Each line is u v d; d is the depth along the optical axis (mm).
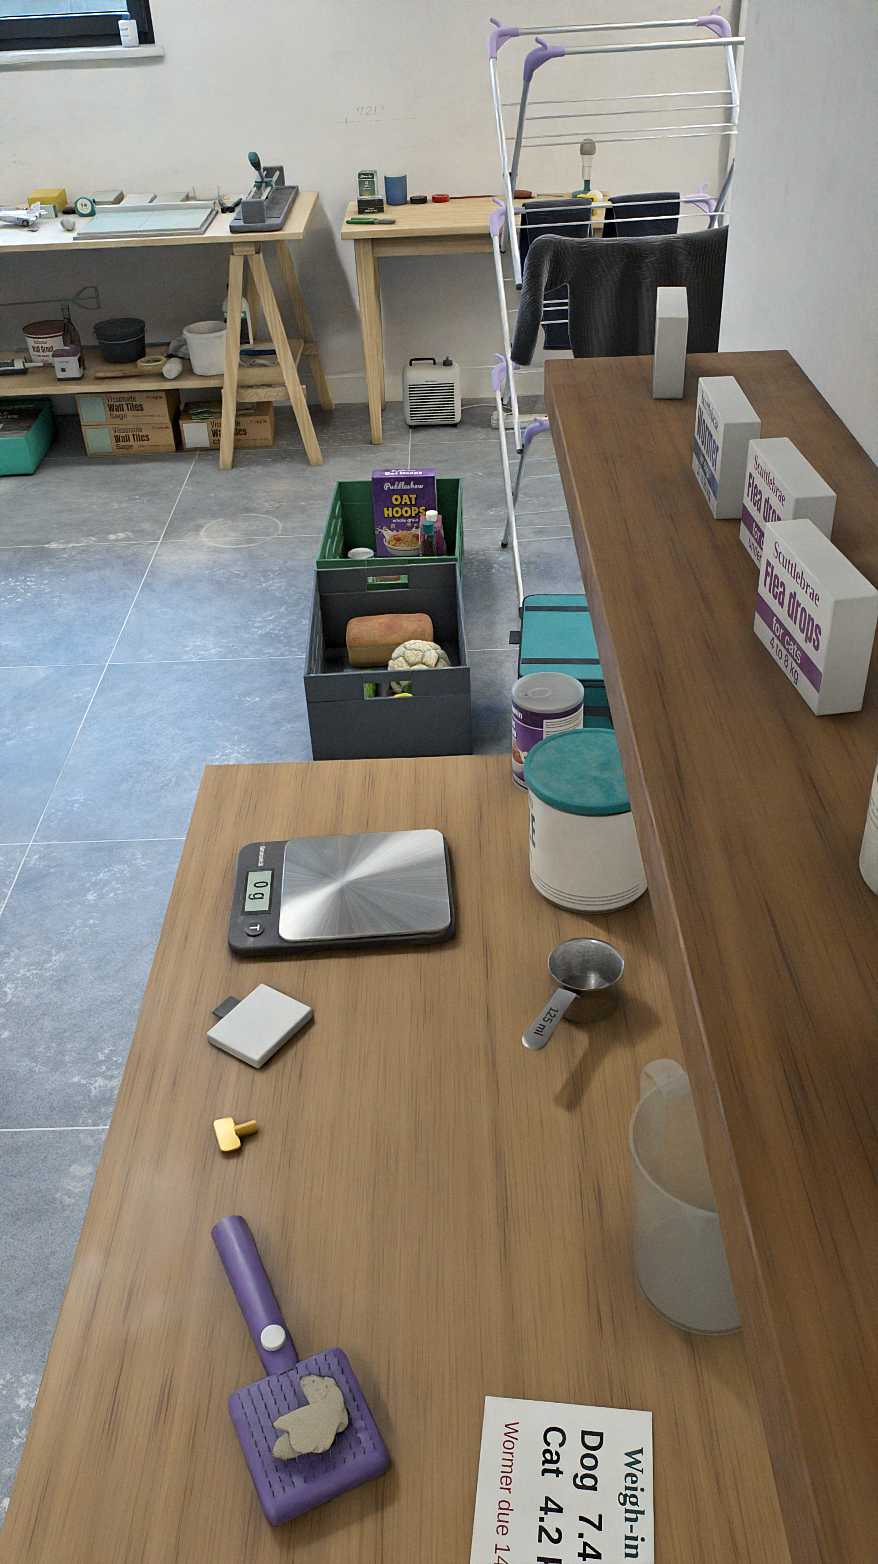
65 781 2989
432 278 4886
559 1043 1054
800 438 872
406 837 1264
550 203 3390
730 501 759
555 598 3035
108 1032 2314
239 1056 1051
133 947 2501
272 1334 820
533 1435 786
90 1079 2223
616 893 1172
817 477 659
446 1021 1080
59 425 5071
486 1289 871
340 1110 1005
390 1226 916
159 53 4428
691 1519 743
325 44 4434
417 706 2927
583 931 1166
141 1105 1018
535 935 1164
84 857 2746
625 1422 791
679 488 808
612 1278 874
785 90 1022
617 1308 855
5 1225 1982
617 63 4469
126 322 4775
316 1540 742
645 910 1186
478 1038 1062
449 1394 811
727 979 445
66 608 3733
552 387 983
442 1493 761
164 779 2979
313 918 1169
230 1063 1051
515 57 4458
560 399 959
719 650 636
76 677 3394
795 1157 382
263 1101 1016
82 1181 2045
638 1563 724
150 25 4499
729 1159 384
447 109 4552
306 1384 790
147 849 2760
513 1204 927
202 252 4831
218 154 4635
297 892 1201
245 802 1355
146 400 4640
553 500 4243
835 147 896
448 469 4511
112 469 4647
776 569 609
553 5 4368
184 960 1156
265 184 4352
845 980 443
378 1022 1082
